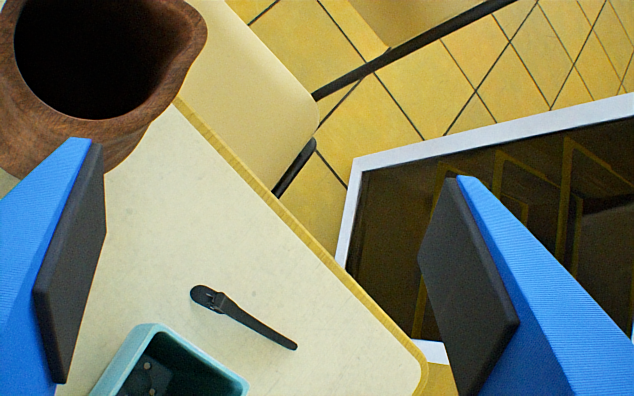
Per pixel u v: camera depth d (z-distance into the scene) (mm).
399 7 781
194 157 504
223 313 492
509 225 84
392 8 788
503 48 1974
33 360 62
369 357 586
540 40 2118
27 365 60
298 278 549
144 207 475
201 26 319
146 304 468
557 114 1016
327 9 1556
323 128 1510
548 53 2139
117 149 339
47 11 351
